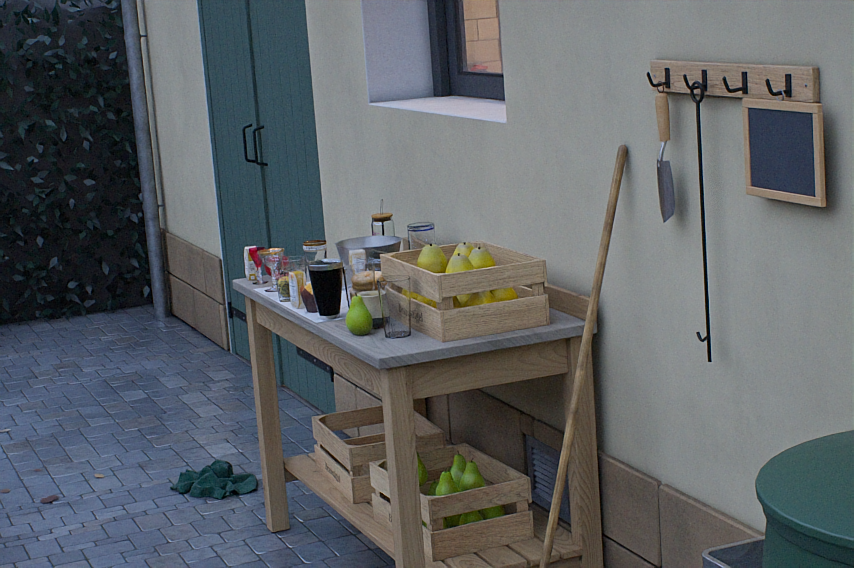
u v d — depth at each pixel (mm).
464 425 5074
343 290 4782
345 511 4667
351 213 5850
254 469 5888
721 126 3501
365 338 4136
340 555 4950
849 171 3107
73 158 8868
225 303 7740
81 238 8808
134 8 8416
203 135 7683
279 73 6456
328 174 6031
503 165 4574
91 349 8083
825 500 2094
